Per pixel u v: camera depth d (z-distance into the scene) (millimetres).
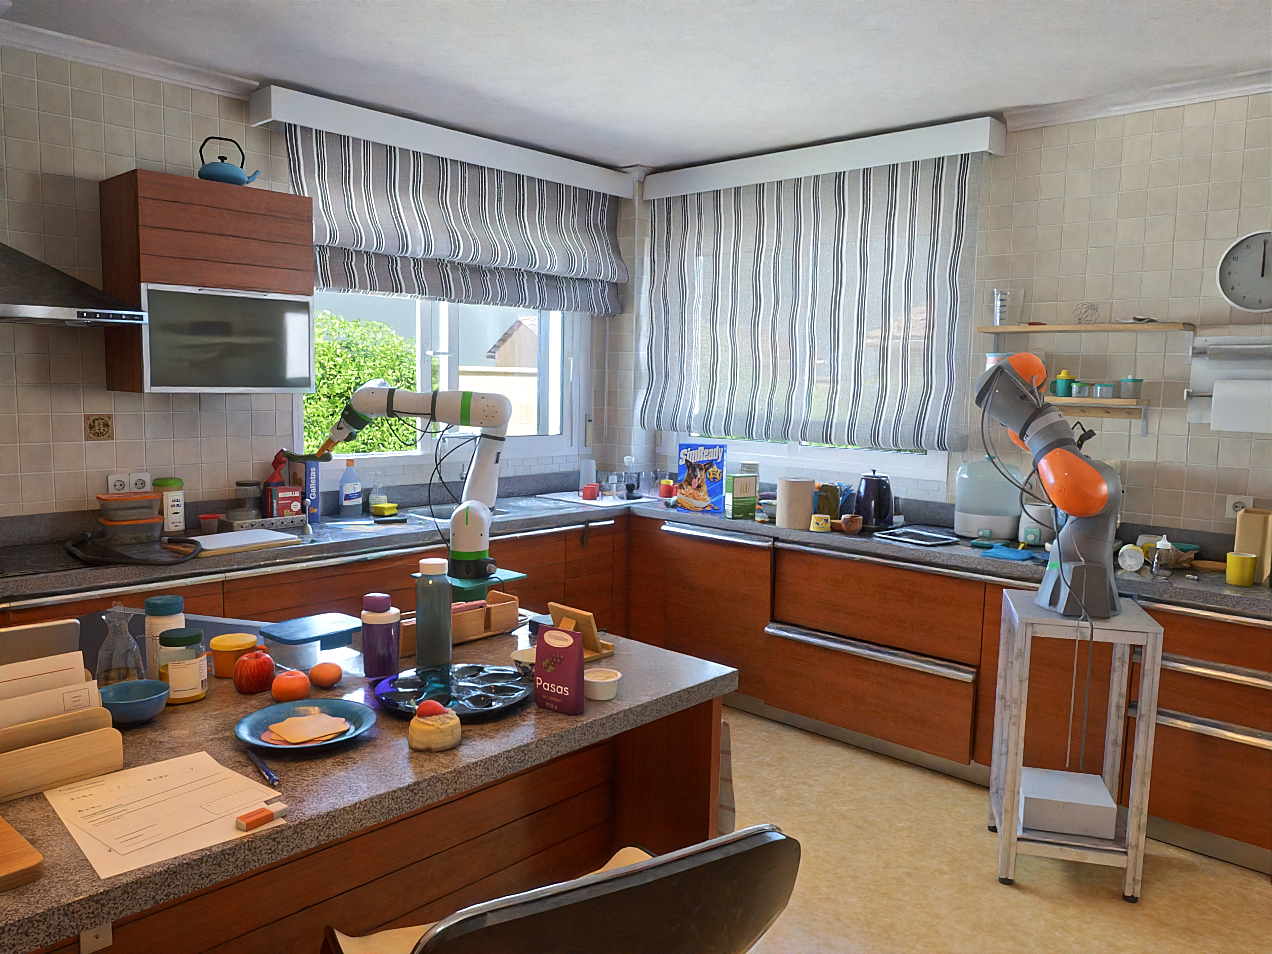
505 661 1876
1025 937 2519
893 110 3760
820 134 4154
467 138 4142
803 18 2827
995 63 3179
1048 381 3757
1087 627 2660
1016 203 3797
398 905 1677
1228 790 2880
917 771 3591
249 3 2800
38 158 3118
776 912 1162
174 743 1426
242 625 2351
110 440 3362
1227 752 2876
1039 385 2956
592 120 4013
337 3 2788
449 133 4072
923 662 3494
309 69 3408
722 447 4280
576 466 5060
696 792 1904
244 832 1156
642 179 4916
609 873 997
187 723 1508
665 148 4475
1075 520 2804
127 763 1350
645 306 5035
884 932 2530
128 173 3066
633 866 1012
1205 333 3373
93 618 2382
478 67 3349
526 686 1661
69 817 1181
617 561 4501
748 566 4033
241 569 3147
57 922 990
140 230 3042
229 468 3685
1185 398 3355
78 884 1031
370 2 2776
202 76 3443
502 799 1836
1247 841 2854
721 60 3218
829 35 2961
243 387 3339
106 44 3179
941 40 2979
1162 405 3484
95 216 3258
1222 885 2802
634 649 1979
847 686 3722
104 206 3232
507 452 4697
